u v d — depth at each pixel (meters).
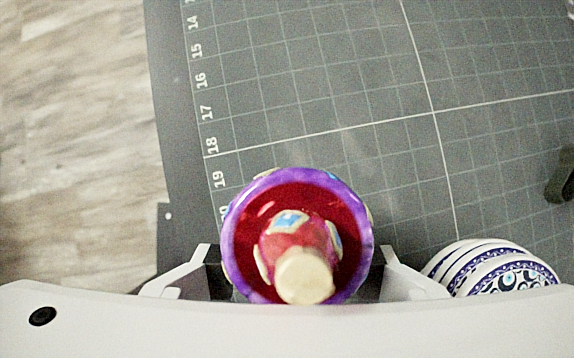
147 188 1.135
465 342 0.067
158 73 0.232
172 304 0.081
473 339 0.067
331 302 0.106
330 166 0.233
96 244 1.121
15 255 1.105
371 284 0.119
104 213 1.127
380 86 0.237
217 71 0.233
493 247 0.192
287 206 0.111
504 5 0.243
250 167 0.232
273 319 0.077
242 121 0.233
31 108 1.129
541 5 0.245
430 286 0.100
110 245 1.123
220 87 0.233
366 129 0.235
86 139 1.133
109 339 0.066
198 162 0.231
